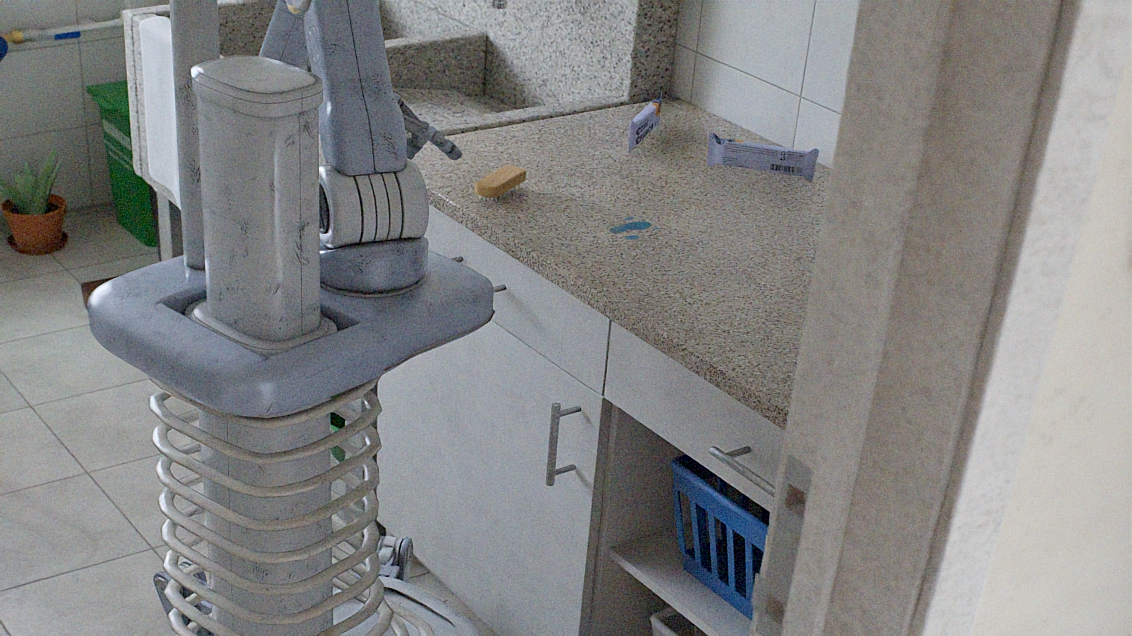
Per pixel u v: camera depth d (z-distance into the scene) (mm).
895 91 1119
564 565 2456
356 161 1944
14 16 3957
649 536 2430
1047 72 1034
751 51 2659
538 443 2417
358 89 1948
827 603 1352
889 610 1296
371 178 1952
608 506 2351
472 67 3122
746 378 1968
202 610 2498
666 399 2124
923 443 1212
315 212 1851
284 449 1969
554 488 2416
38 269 3983
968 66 1077
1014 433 1205
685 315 2106
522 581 2577
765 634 1438
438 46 3056
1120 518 1395
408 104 2936
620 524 2386
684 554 2342
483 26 3109
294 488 1942
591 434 2293
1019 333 1143
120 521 3070
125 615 2823
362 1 1955
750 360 2008
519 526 2534
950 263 1140
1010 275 1107
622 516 2380
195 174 1966
